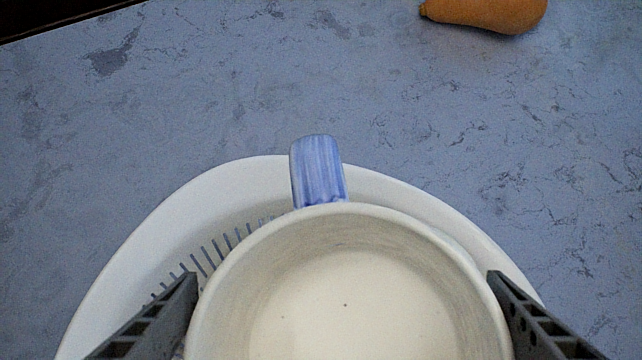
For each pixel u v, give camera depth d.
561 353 0.107
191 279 0.153
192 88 0.458
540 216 0.408
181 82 0.461
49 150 0.421
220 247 0.295
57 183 0.406
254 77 0.467
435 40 0.498
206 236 0.281
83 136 0.429
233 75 0.467
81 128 0.433
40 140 0.425
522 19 0.463
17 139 0.425
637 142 0.448
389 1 0.523
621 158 0.439
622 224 0.408
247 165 0.280
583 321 0.368
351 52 0.487
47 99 0.446
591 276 0.385
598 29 0.515
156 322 0.125
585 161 0.436
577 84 0.478
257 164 0.281
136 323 0.126
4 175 0.408
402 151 0.434
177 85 0.459
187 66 0.470
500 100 0.465
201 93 0.456
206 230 0.278
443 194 0.415
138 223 0.392
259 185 0.282
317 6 0.515
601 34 0.511
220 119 0.443
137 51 0.477
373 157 0.430
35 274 0.369
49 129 0.431
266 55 0.481
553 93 0.471
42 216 0.392
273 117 0.446
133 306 0.259
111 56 0.473
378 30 0.502
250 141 0.433
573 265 0.389
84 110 0.442
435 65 0.483
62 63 0.466
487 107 0.460
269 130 0.439
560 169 0.431
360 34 0.499
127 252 0.256
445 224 0.275
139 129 0.434
